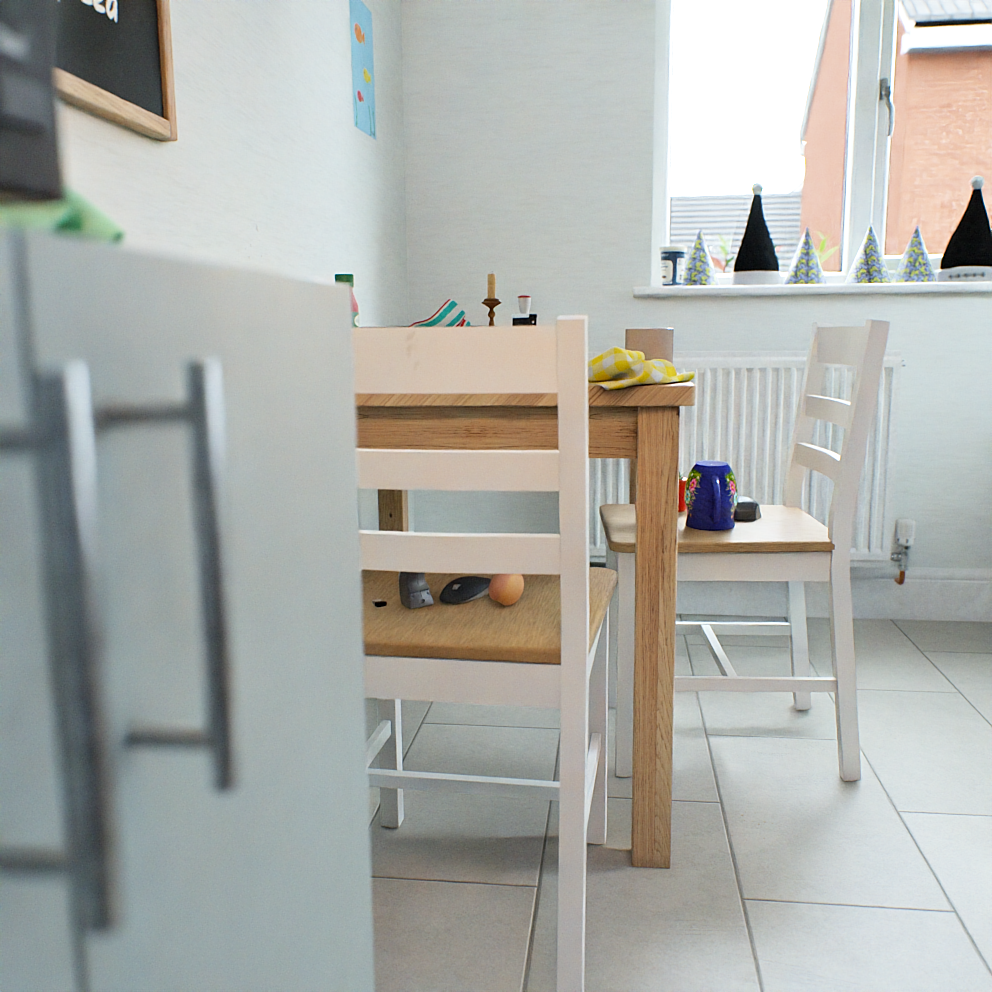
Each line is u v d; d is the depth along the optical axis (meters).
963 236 2.697
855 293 2.689
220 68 1.496
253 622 0.518
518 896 1.446
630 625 1.775
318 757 0.634
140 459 0.393
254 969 0.525
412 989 1.243
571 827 1.162
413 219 2.807
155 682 0.408
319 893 0.640
